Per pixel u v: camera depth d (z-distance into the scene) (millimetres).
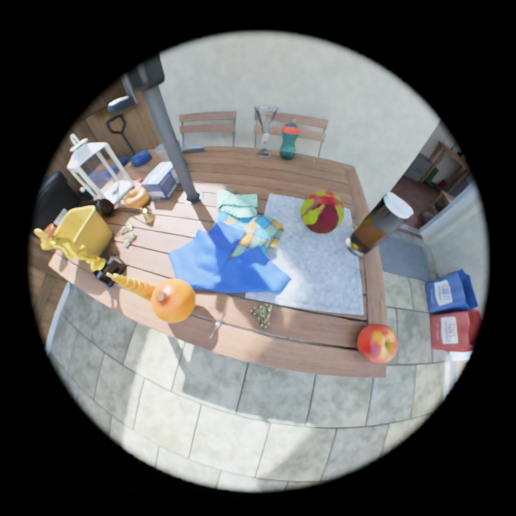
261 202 430
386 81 377
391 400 664
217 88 619
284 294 303
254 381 788
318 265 333
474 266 687
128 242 364
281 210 410
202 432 626
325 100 587
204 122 829
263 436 627
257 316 283
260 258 331
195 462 515
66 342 771
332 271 326
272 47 390
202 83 591
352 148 786
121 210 435
